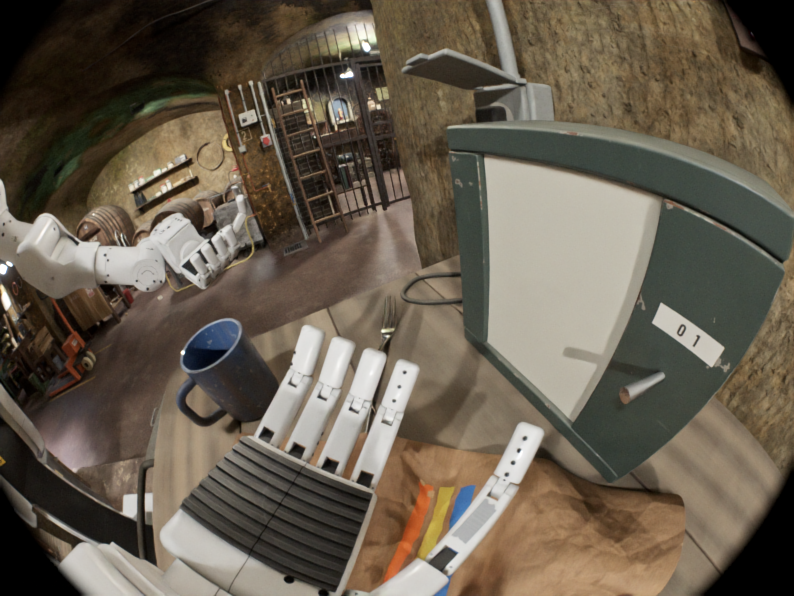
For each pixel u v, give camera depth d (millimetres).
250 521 73
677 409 74
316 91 4750
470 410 228
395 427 143
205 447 223
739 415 87
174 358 1749
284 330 379
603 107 180
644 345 94
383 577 102
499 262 198
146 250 385
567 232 128
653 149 62
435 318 343
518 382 221
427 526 145
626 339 105
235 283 2645
